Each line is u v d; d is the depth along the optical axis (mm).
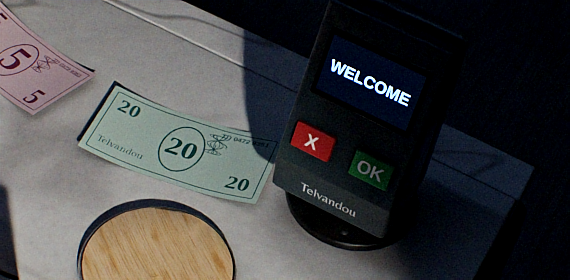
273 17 2027
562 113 1945
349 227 679
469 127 1882
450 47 573
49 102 723
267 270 654
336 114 611
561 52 2077
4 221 652
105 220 655
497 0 2170
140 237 648
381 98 595
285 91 771
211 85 766
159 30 801
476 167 742
